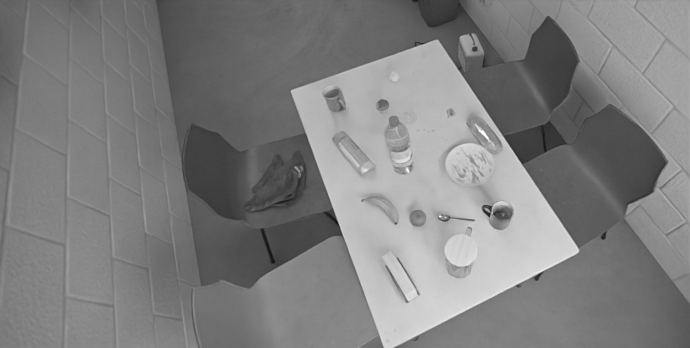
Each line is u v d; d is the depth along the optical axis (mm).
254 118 2516
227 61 2774
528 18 2223
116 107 1903
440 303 1232
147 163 1967
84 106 1663
